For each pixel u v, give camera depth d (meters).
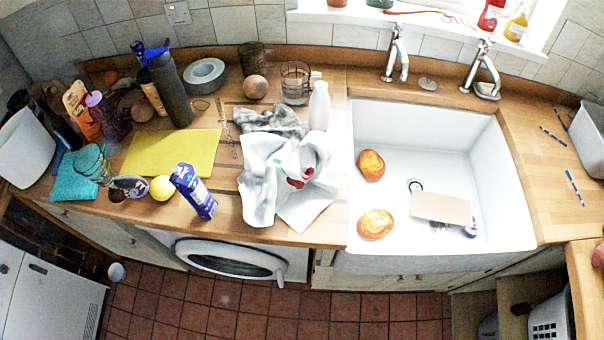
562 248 0.586
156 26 0.821
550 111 0.808
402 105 0.868
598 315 0.388
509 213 0.702
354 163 1.009
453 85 0.863
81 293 1.063
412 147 1.038
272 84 0.862
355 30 0.800
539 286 0.834
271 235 0.593
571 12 0.531
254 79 0.771
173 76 0.643
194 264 1.068
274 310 1.307
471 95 0.836
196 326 1.250
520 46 0.702
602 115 0.665
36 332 0.718
